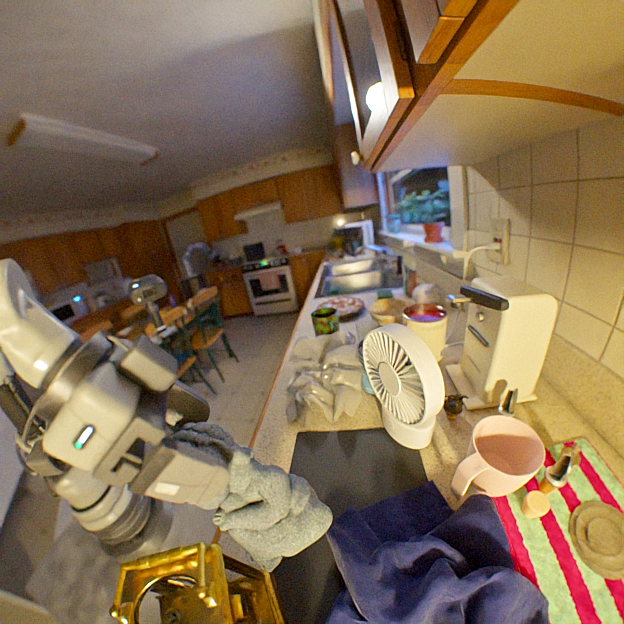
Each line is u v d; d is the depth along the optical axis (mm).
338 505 239
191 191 3401
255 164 2851
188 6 478
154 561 96
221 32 676
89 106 798
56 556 214
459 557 120
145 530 288
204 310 2063
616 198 156
